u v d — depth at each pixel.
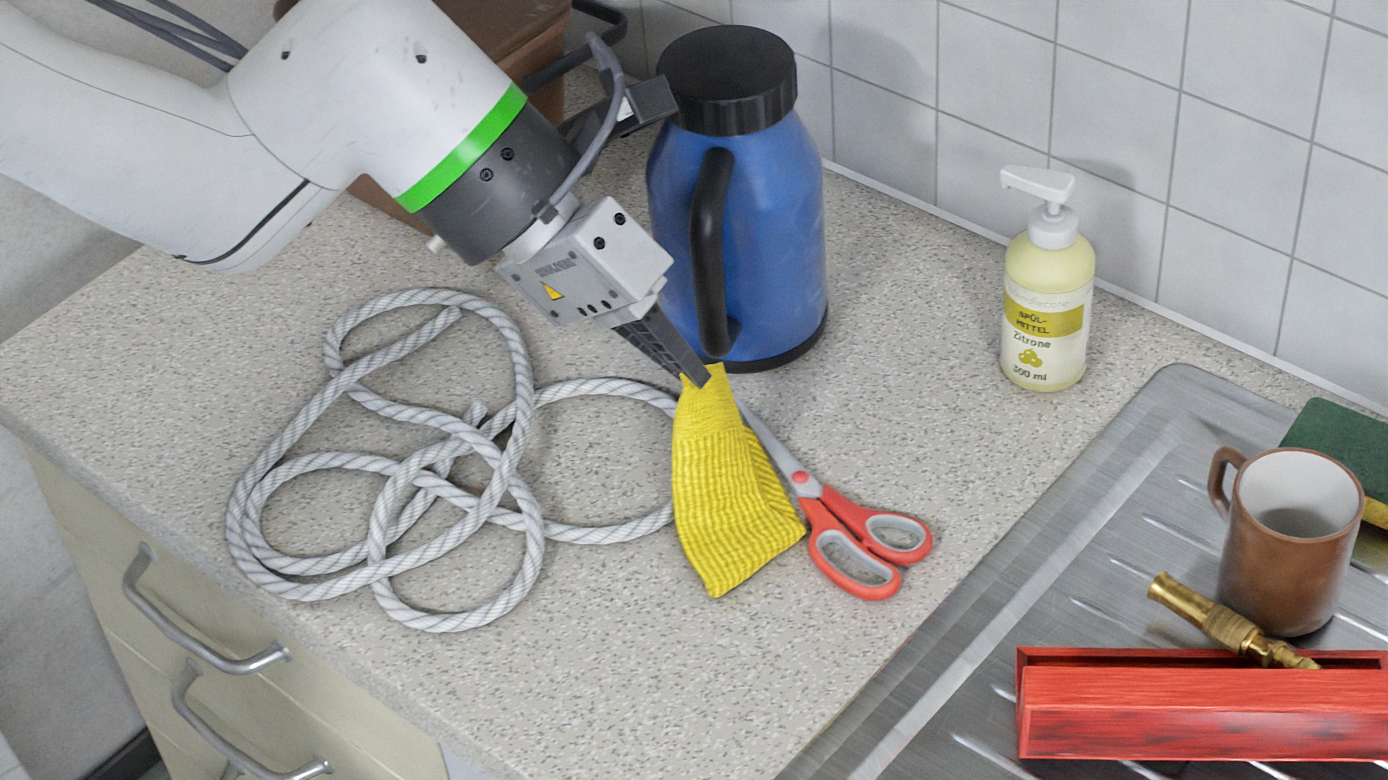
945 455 1.349
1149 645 1.221
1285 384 1.375
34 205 1.841
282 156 1.164
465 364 1.451
